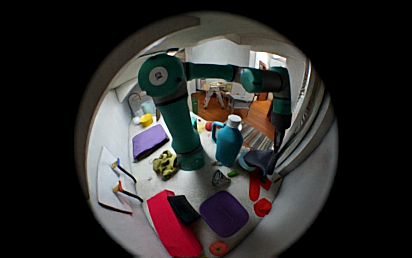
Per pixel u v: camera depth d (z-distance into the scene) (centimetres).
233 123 25.9
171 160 38.2
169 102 12.9
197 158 24.0
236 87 274.3
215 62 260.2
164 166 41.6
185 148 21.8
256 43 102.1
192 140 22.2
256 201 29.0
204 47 230.4
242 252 10.3
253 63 186.1
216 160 45.0
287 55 63.7
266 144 171.3
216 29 5.6
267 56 197.3
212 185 36.0
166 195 26.1
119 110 51.5
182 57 95.0
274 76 11.1
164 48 12.6
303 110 18.8
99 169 11.9
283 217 12.6
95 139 14.0
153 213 22.8
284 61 160.7
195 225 23.8
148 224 20.1
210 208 22.8
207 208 22.8
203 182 37.1
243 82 15.6
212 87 227.9
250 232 19.4
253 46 117.9
